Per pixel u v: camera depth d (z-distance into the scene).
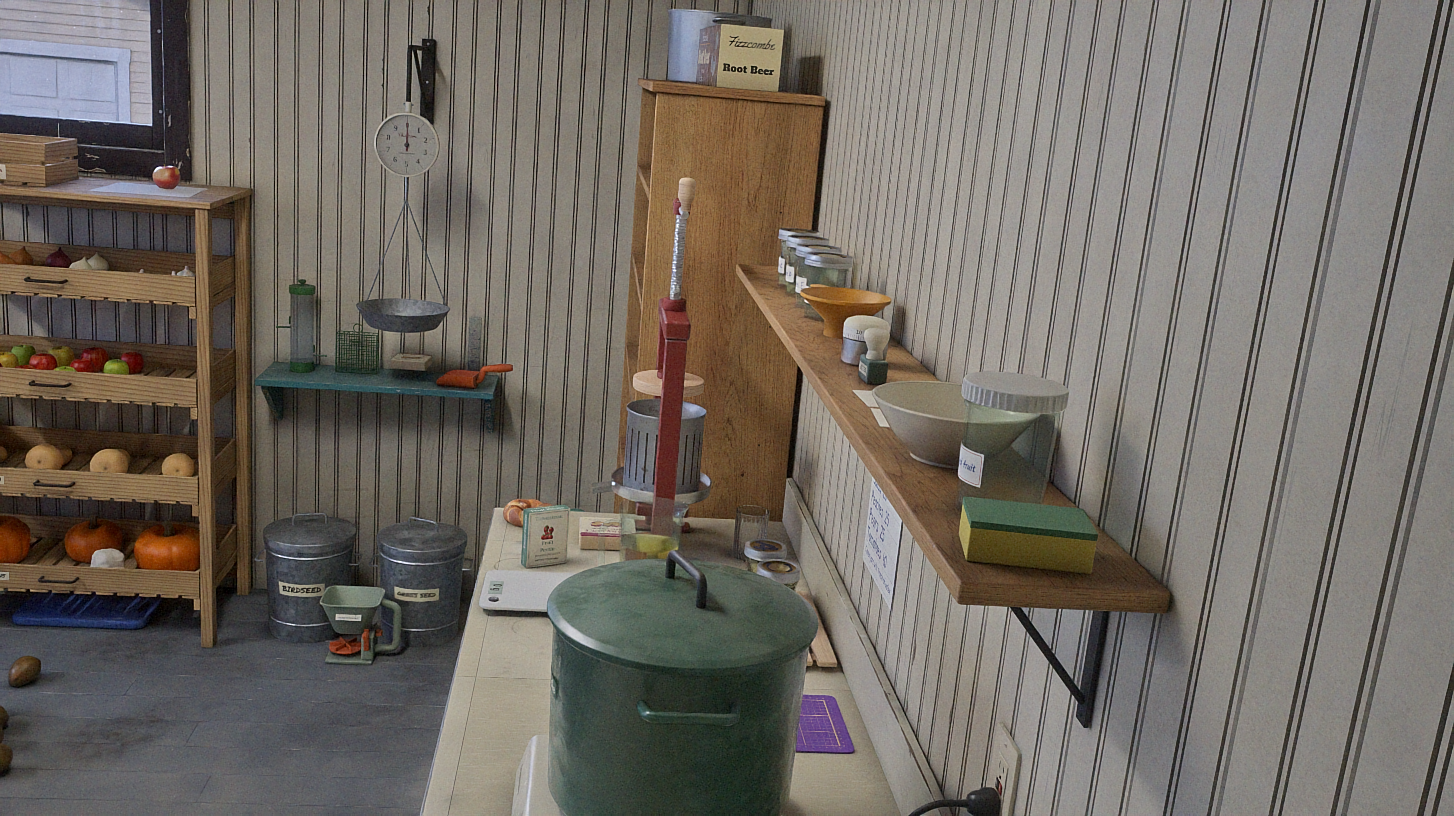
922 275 1.853
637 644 1.402
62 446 4.110
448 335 4.321
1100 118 1.231
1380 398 0.775
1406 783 0.730
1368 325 0.791
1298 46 0.888
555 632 1.484
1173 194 1.067
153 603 4.228
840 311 1.904
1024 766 1.329
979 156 1.610
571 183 4.234
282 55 4.057
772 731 1.455
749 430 2.816
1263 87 0.932
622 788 1.430
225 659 3.952
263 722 3.607
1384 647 0.757
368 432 4.379
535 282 4.304
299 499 4.417
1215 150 0.999
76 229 4.132
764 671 1.416
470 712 1.898
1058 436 1.291
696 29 3.143
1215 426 0.973
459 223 4.233
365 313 3.765
